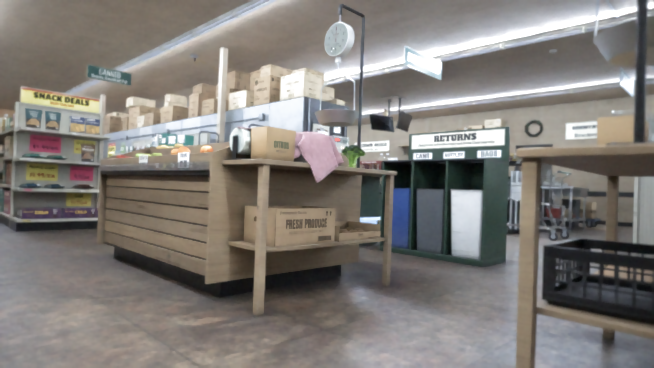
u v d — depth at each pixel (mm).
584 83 9397
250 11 5986
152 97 12796
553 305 1217
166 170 2607
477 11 5919
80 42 7920
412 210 4238
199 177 2429
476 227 3783
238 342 1697
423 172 4372
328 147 2404
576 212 9140
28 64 9602
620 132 1525
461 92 10667
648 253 1372
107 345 1614
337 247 2955
